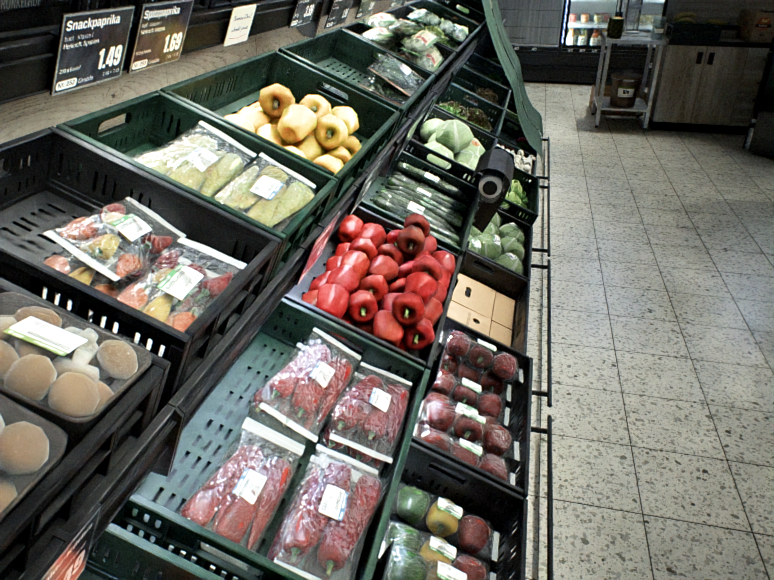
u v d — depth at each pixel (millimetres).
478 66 4641
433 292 1534
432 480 1576
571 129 5990
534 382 2443
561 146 5456
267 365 1368
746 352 2636
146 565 853
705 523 1840
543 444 2134
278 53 1761
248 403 1275
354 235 1867
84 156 979
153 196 984
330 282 1507
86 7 844
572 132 5889
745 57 5494
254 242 981
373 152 1604
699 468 2038
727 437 2170
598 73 6333
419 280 1521
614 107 5977
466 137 2637
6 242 892
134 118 1186
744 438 2166
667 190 4449
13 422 555
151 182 973
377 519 1058
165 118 1257
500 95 4086
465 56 3459
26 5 740
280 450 1197
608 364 2553
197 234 998
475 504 1539
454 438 1706
